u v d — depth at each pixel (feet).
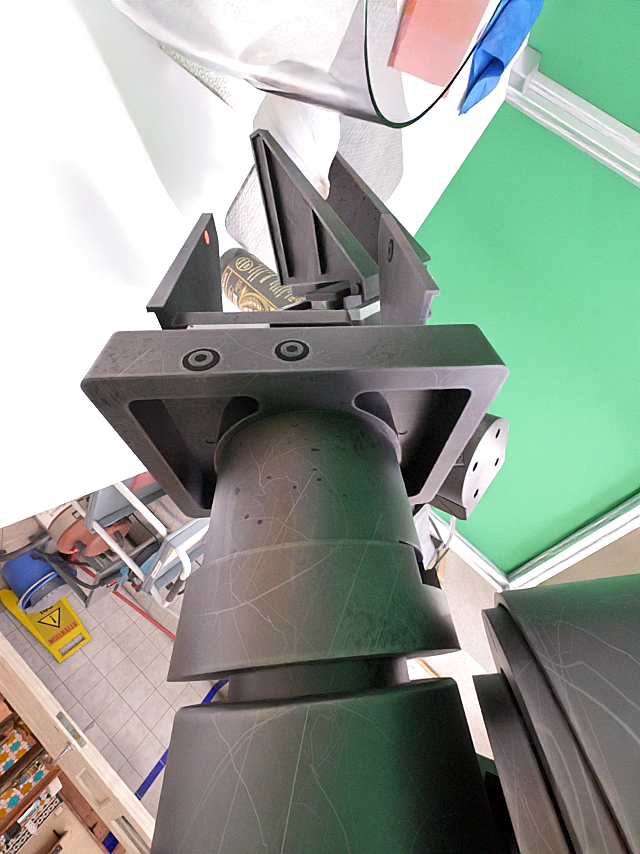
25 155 0.595
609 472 2.398
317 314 0.295
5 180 0.597
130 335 0.244
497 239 2.283
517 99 2.011
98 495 3.689
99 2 0.540
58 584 6.169
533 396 2.459
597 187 2.012
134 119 0.682
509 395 2.522
